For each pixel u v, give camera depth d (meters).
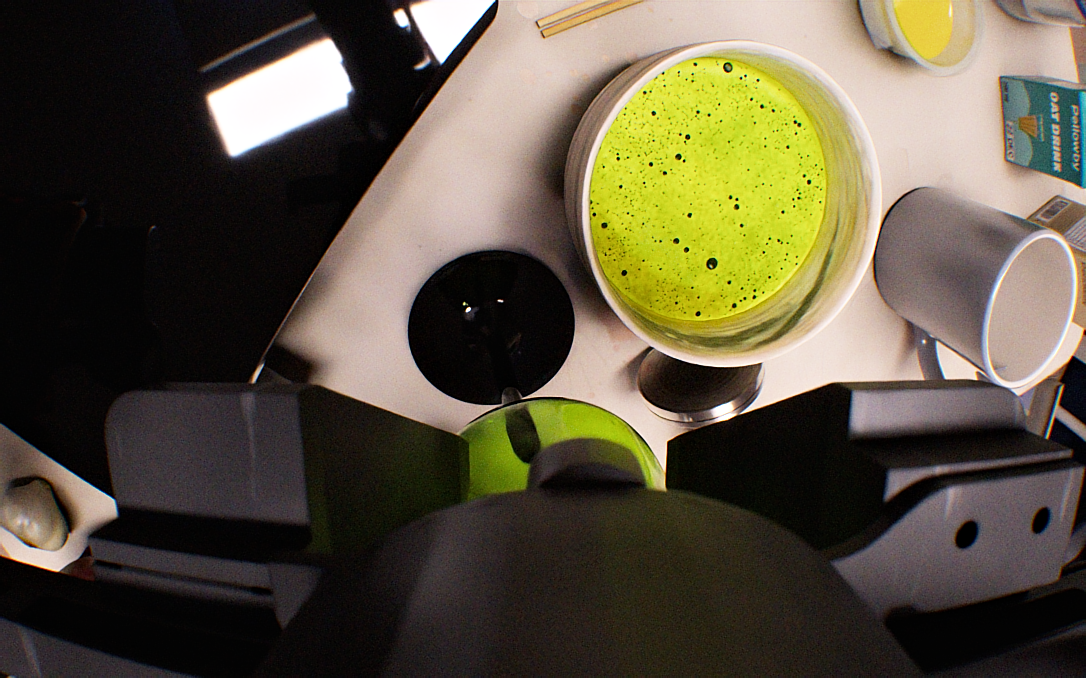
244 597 0.066
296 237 0.204
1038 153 0.272
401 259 0.287
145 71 0.173
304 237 0.205
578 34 0.257
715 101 0.235
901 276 0.293
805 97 0.229
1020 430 0.067
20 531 0.271
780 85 0.234
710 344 0.251
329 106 0.189
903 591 0.056
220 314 0.210
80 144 0.178
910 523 0.055
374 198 0.275
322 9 0.176
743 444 0.100
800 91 0.227
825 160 0.248
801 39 0.267
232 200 0.196
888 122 0.289
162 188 0.190
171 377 0.216
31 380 0.207
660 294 0.264
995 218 0.242
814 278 0.256
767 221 0.258
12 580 0.067
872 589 0.056
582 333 0.313
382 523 0.096
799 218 0.259
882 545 0.056
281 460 0.072
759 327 0.258
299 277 0.210
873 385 0.070
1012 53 0.277
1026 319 0.270
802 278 0.263
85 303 0.200
